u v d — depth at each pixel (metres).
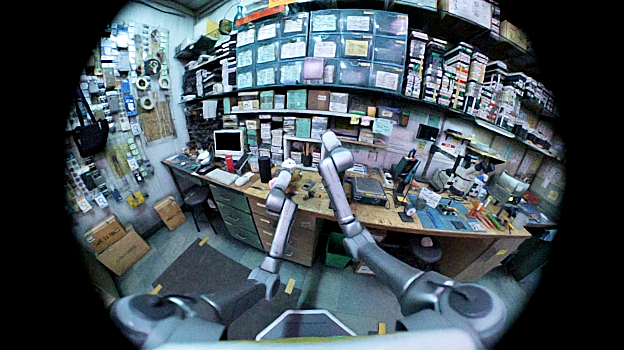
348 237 0.442
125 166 0.643
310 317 0.501
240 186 0.750
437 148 0.796
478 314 0.058
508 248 0.387
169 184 1.133
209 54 0.990
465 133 0.739
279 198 0.539
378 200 0.647
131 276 0.467
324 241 1.258
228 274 0.828
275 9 0.508
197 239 1.043
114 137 0.510
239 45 0.697
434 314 0.091
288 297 0.754
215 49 0.779
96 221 0.368
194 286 0.654
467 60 0.422
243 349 0.052
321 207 0.646
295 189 0.771
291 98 0.802
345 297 0.770
